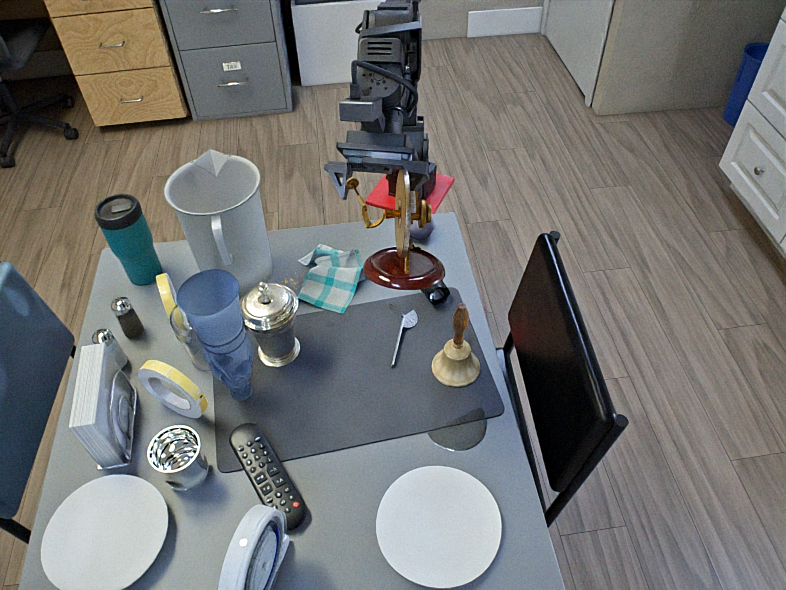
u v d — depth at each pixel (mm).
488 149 2735
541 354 1131
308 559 864
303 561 863
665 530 1608
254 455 946
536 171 2623
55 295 2221
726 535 1592
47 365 1214
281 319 988
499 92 3047
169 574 854
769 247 2292
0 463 1045
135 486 918
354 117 741
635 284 2185
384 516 894
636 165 2637
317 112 2967
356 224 1324
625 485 1694
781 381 1900
